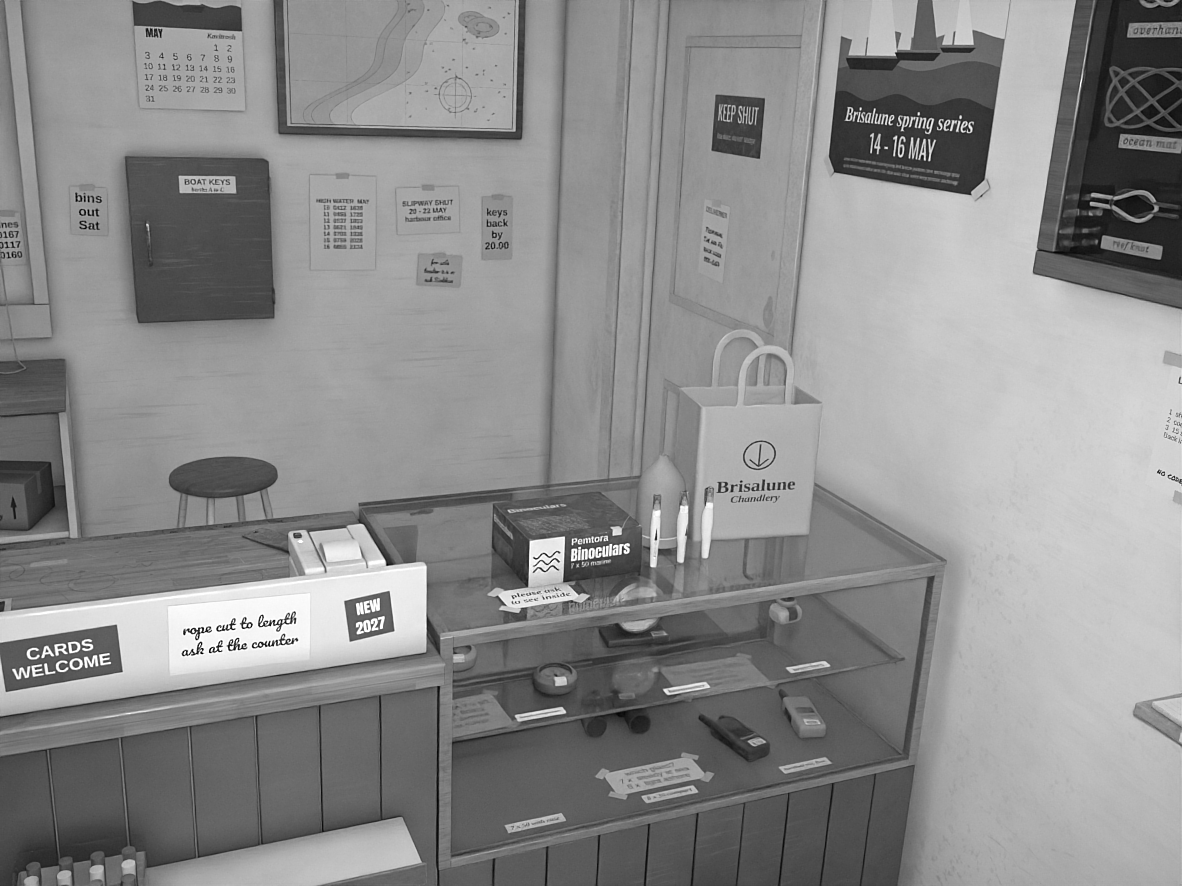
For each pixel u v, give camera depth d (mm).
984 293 2157
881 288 2436
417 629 1842
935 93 2232
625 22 3426
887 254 2409
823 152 2589
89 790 1713
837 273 2575
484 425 4194
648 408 3767
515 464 4288
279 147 3650
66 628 1630
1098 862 2008
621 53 3467
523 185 3989
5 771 1658
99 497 3750
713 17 3199
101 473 3731
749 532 2303
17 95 3314
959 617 2289
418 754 1912
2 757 1650
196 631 1703
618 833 2136
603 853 2136
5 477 3317
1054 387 2016
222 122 3566
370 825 1906
